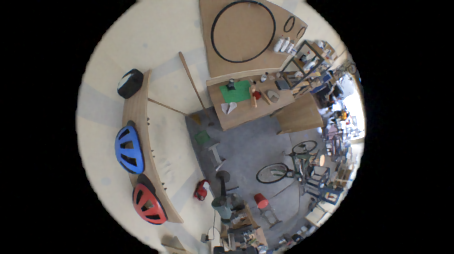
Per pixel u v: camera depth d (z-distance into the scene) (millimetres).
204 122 1831
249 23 344
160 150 639
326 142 1494
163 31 260
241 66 854
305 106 935
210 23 317
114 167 156
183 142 1238
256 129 1792
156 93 775
